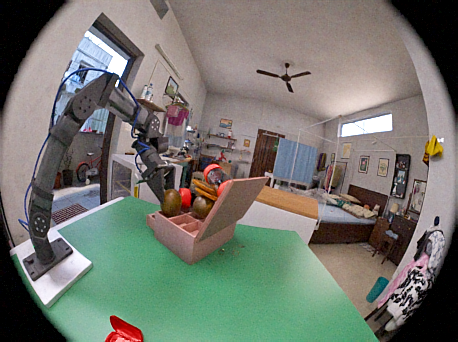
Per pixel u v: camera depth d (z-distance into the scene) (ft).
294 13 3.504
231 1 3.593
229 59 9.115
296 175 11.150
